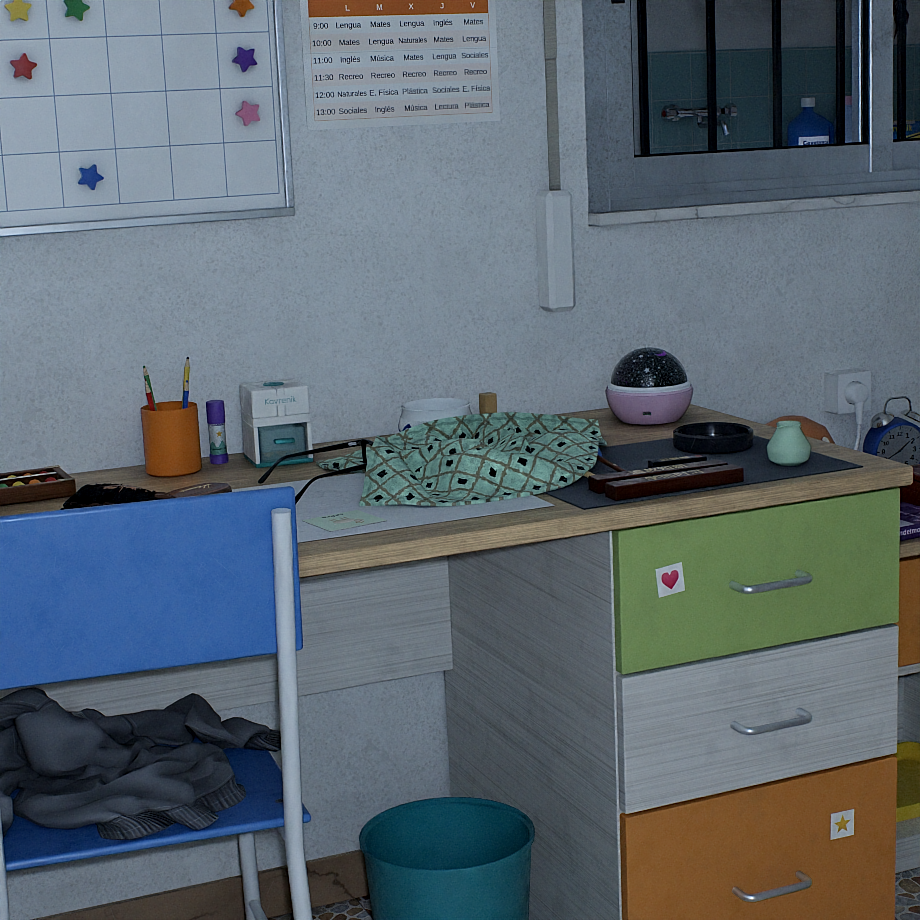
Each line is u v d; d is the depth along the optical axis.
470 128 2.490
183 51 2.297
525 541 1.950
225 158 2.345
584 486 2.109
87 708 2.144
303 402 2.316
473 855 2.317
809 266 2.760
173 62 2.294
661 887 2.122
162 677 2.386
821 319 2.787
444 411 2.345
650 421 2.478
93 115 2.265
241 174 2.358
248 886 2.204
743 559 2.085
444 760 2.655
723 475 2.080
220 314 2.393
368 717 2.591
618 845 2.109
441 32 2.446
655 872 2.115
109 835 1.848
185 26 2.292
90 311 2.321
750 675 2.119
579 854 2.219
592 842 2.177
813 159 2.742
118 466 2.373
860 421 2.784
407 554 1.895
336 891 2.610
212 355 2.398
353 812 2.609
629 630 2.038
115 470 2.340
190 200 2.336
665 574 2.043
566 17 2.519
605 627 2.067
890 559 2.173
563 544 2.150
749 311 2.730
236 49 2.325
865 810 2.229
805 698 2.159
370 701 2.588
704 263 2.683
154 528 1.749
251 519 1.781
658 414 2.469
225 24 2.313
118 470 2.339
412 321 2.507
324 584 2.458
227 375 2.412
